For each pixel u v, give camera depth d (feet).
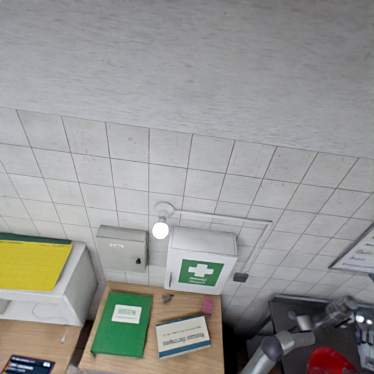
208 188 3.117
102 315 4.436
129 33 1.987
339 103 2.271
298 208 3.268
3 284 3.413
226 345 6.710
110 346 4.083
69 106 2.460
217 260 3.437
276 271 4.436
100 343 4.099
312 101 2.273
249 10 1.835
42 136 2.730
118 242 3.648
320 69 2.083
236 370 5.630
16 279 3.487
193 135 2.602
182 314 4.776
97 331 4.229
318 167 2.786
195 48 2.032
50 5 1.894
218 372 4.123
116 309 4.545
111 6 1.872
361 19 1.835
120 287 5.034
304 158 2.714
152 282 5.044
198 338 4.312
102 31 1.990
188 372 4.071
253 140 2.598
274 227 3.577
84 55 2.123
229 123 2.480
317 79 2.139
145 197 3.303
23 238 4.018
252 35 1.943
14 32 2.038
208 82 2.215
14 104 2.484
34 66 2.214
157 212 3.396
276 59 2.050
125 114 2.483
